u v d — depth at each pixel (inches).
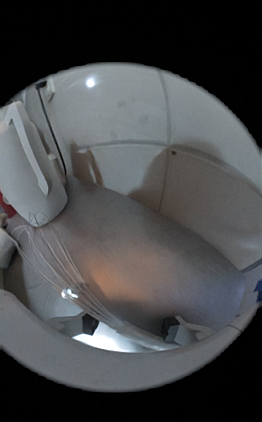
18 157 2.52
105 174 7.86
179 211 4.84
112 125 3.63
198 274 2.77
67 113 4.02
